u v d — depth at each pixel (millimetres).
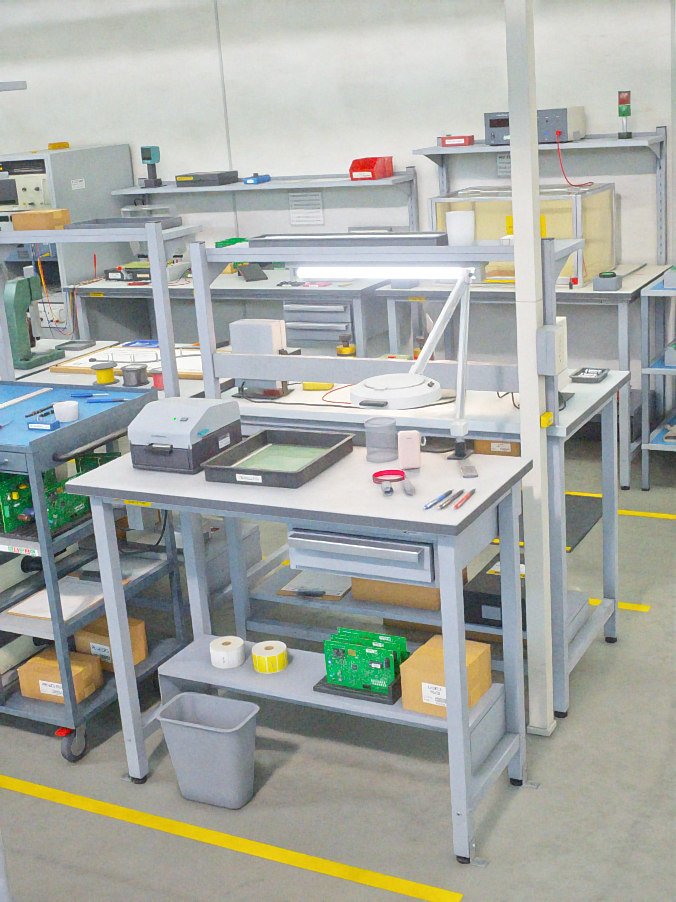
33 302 4600
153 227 3769
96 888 2958
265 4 6395
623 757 3349
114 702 3884
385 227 6389
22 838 3186
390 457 3096
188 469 3107
